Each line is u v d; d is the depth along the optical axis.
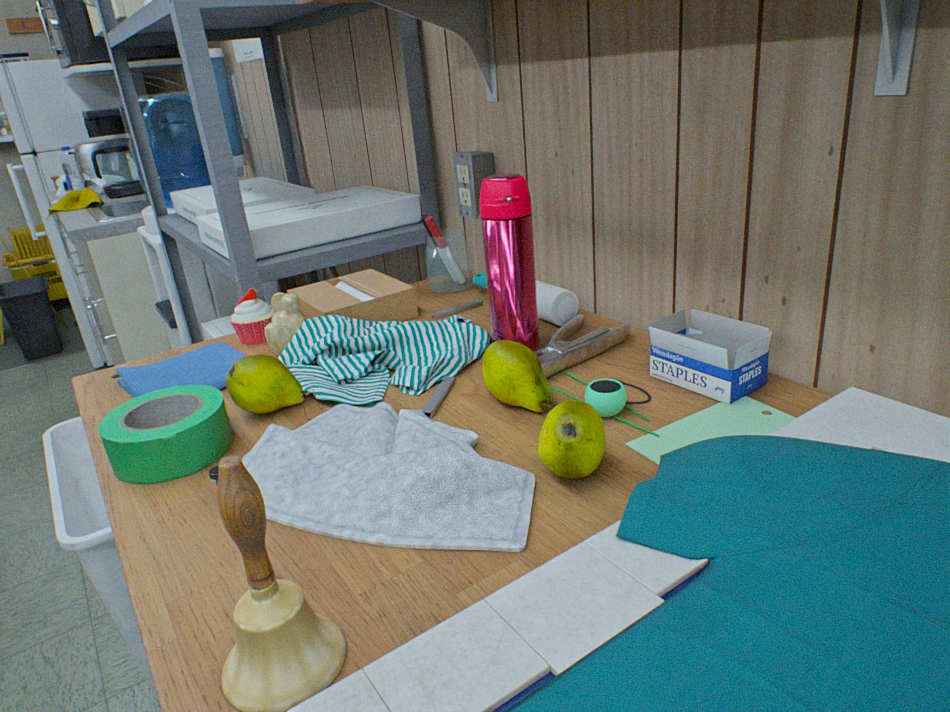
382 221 1.300
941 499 0.490
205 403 0.721
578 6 0.878
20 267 4.187
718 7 0.715
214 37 1.681
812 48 0.647
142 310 2.194
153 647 0.474
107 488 0.675
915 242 0.621
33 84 2.874
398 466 0.606
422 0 0.969
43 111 2.921
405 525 0.566
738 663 0.378
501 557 0.529
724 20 0.714
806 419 0.619
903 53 0.581
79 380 0.945
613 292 0.984
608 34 0.850
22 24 4.306
